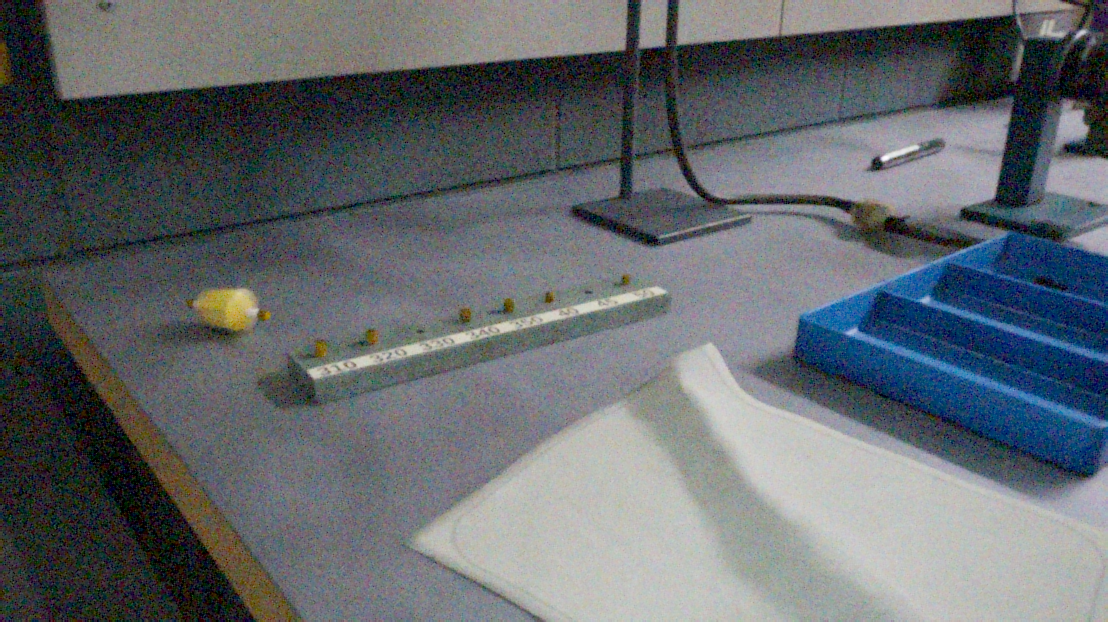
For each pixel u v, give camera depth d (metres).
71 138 0.685
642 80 0.997
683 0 0.951
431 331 0.560
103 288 0.655
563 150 0.962
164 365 0.546
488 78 0.882
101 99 0.689
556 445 0.467
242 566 0.405
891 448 0.471
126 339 0.578
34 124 0.668
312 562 0.382
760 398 0.518
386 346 0.540
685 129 1.058
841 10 1.102
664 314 0.625
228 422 0.486
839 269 0.711
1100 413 0.502
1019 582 0.376
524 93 0.911
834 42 1.167
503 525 0.405
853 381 0.534
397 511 0.416
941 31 1.296
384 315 0.618
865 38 1.201
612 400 0.514
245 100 0.752
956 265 0.653
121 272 0.684
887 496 0.429
